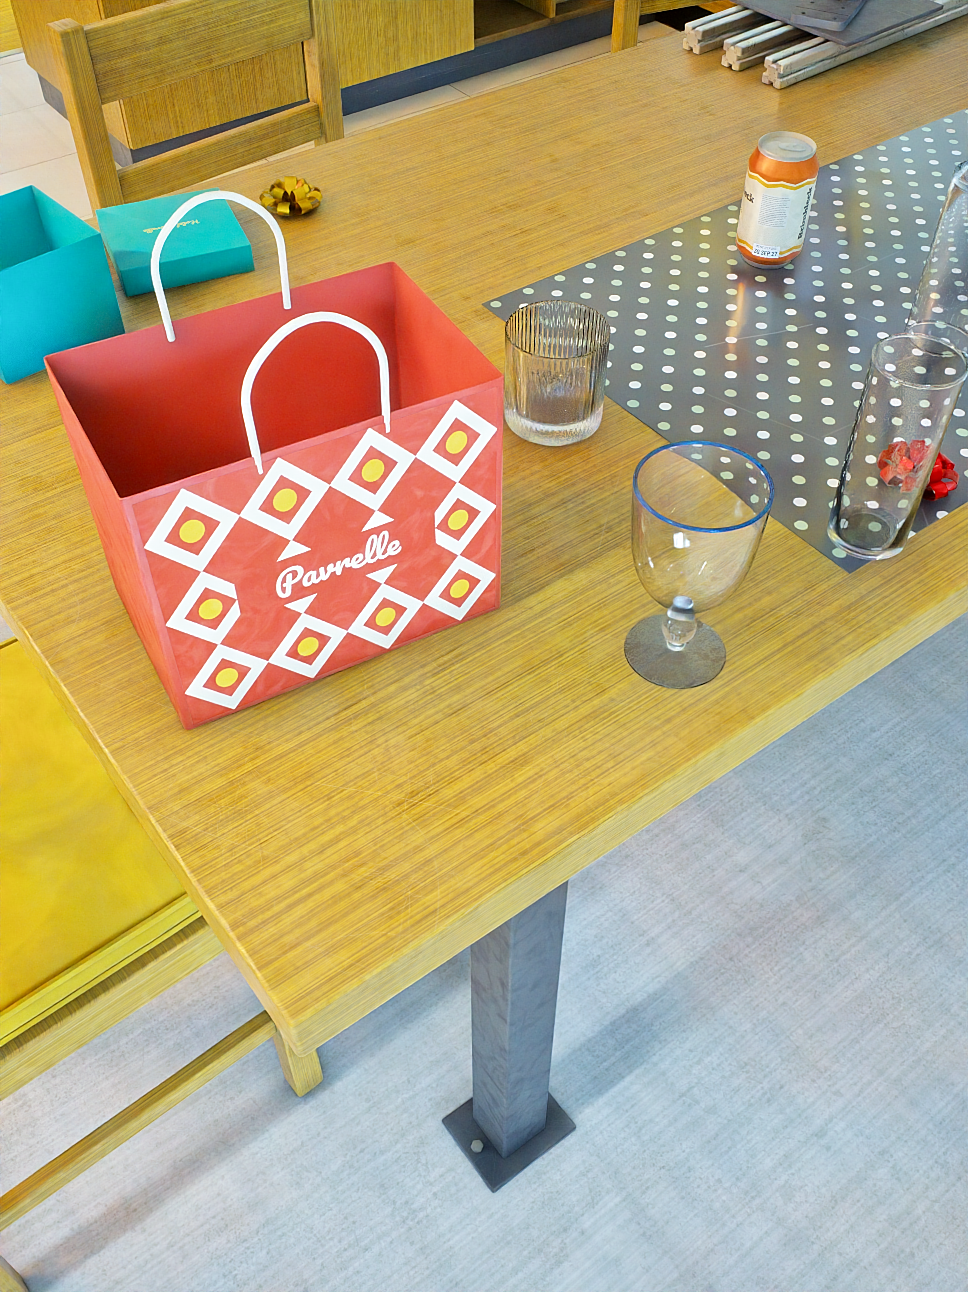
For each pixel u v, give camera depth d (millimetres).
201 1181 1338
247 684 800
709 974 1510
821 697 859
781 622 874
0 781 1108
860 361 1094
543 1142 1362
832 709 1803
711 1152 1363
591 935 1546
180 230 1191
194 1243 1295
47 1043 996
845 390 1064
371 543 771
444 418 731
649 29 3561
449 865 734
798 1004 1484
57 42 1442
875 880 1603
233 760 787
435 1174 1345
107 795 1098
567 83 1495
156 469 840
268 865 733
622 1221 1312
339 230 1249
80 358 758
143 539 679
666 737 802
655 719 812
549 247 1228
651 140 1392
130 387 788
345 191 1305
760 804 1685
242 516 704
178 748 793
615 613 879
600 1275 1275
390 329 861
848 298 1165
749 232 1175
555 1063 1431
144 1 2610
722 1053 1442
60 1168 1162
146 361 782
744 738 816
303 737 800
